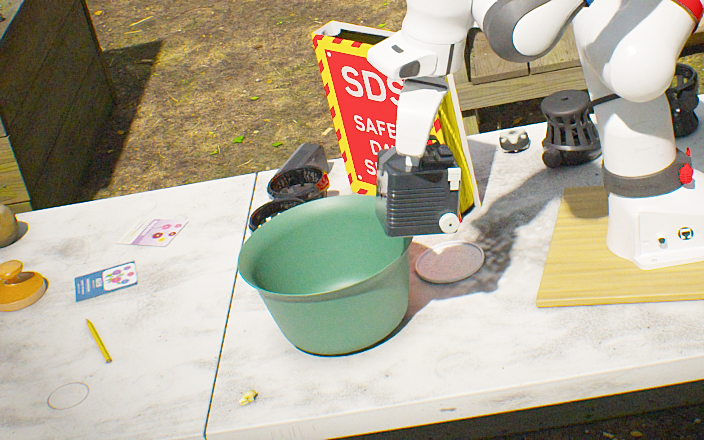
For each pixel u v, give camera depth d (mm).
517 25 2009
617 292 2296
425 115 2075
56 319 2567
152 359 2406
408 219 2178
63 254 2760
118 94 5195
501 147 2767
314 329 2268
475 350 2263
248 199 2808
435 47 2084
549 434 3213
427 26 2077
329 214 2444
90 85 4906
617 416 3214
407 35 2097
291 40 5305
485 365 2225
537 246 2479
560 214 2524
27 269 2737
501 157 2761
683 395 3228
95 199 4542
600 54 2195
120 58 5469
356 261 2461
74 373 2412
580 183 2626
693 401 3203
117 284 2626
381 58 2084
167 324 2488
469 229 2566
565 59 4063
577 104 2655
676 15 2190
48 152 4409
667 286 2284
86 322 2529
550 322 2288
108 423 2276
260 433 2210
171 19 5703
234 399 2270
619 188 2326
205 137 4767
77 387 2375
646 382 2168
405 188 2159
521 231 2528
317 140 4606
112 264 2694
